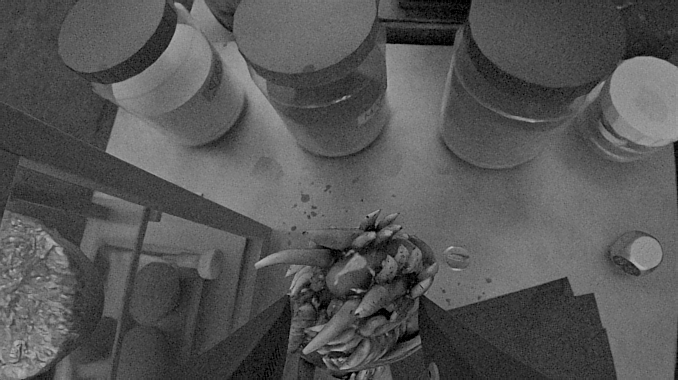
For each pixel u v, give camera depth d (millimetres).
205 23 549
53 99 1588
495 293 349
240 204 408
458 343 88
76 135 1517
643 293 328
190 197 237
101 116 1519
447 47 416
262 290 382
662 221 340
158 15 275
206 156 428
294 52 248
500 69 225
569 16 226
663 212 341
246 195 409
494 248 359
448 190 378
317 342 90
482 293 351
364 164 398
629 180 354
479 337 90
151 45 276
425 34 426
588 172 362
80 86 1578
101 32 281
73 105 1559
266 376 96
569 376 318
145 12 278
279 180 408
